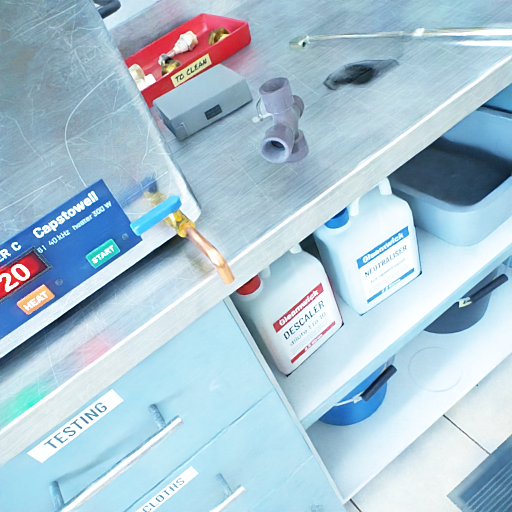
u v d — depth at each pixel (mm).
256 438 696
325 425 1136
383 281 858
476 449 1112
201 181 603
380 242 799
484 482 1059
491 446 1107
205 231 532
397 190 939
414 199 913
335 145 560
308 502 885
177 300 474
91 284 495
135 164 459
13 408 450
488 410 1161
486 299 1121
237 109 699
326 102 630
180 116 669
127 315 483
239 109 697
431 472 1111
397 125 546
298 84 688
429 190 1043
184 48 898
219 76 709
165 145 472
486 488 1051
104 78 409
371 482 1140
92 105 414
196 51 897
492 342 1137
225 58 830
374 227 783
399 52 654
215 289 490
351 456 1069
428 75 593
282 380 856
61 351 480
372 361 820
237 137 646
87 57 395
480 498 1043
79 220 455
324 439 1115
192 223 475
